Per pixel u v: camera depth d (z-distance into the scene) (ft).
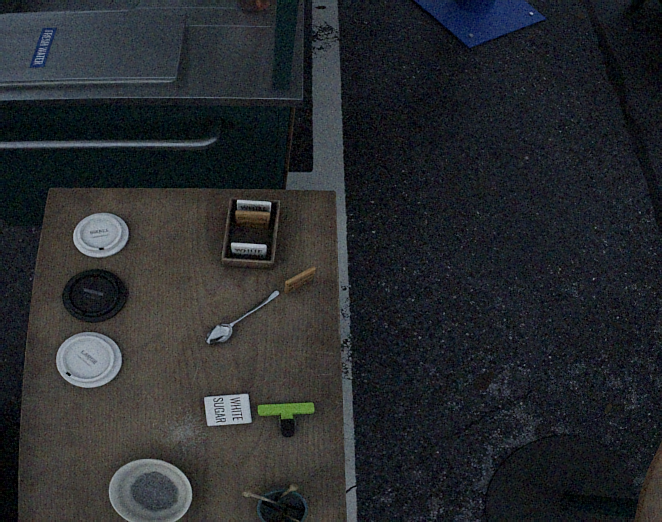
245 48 4.011
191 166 4.869
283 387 3.085
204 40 4.007
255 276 3.299
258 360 3.125
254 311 3.224
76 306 3.090
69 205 3.343
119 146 3.890
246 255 3.258
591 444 6.145
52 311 3.101
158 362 3.064
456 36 8.132
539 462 6.002
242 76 3.915
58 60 3.746
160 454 2.884
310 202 3.501
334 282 3.331
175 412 2.975
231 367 3.096
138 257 3.270
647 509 2.759
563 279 6.891
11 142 3.807
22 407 2.888
